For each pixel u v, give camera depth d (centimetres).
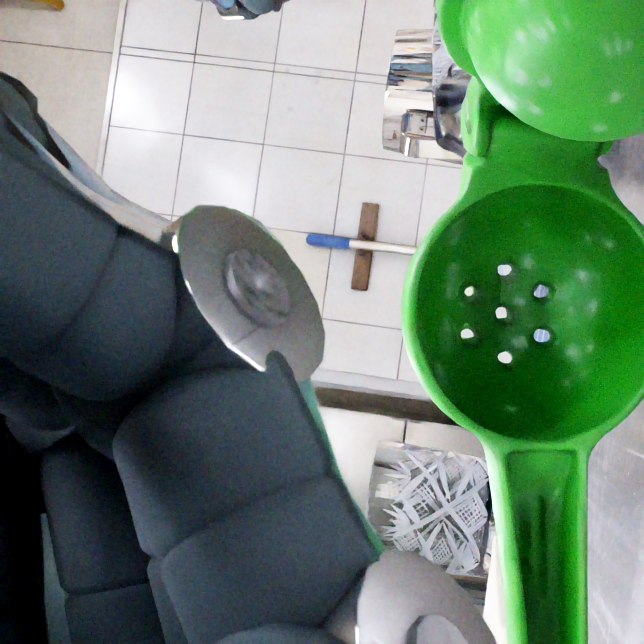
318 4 282.2
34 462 11.4
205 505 7.0
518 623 24.9
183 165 284.0
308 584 6.8
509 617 25.3
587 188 25.8
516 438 25.6
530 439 25.8
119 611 10.3
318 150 280.7
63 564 10.6
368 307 277.9
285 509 6.9
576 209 26.9
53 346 7.0
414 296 25.2
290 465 7.0
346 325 278.2
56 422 10.5
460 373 27.7
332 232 279.5
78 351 7.0
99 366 7.1
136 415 7.3
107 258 6.9
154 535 7.3
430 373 25.3
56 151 8.4
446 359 27.6
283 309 7.7
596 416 26.4
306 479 7.1
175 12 285.9
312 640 6.5
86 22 288.1
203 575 7.0
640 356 26.7
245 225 8.0
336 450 577.6
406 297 25.3
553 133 22.2
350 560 6.9
